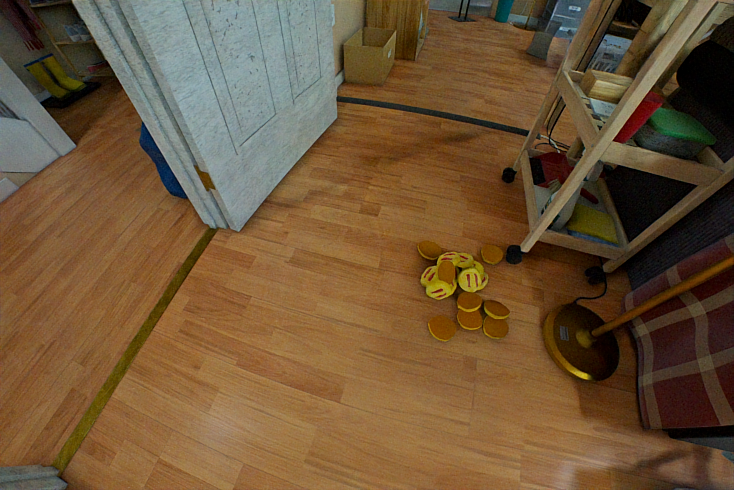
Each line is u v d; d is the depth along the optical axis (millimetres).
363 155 1155
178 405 611
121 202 1022
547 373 651
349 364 681
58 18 1588
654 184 715
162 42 465
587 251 718
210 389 636
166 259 860
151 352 684
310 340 716
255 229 930
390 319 750
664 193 676
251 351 696
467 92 1539
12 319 723
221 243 897
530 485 513
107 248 887
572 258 857
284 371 669
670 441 540
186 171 736
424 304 774
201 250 876
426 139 1230
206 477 527
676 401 442
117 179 1109
